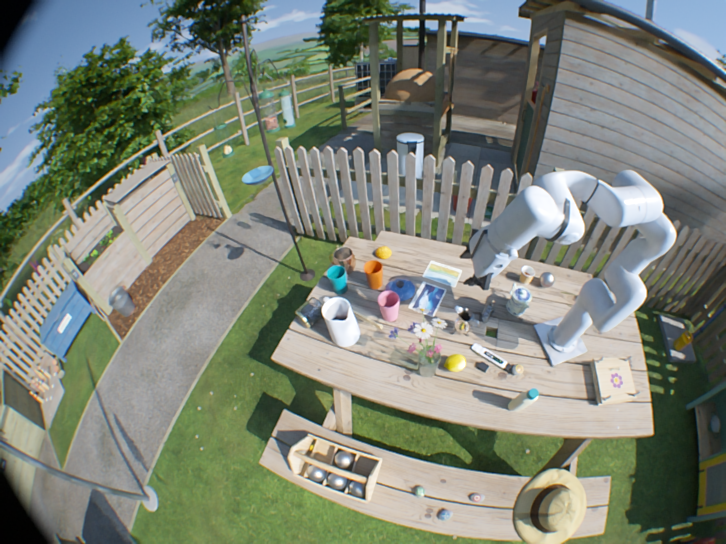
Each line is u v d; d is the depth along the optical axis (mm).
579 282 1470
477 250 567
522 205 398
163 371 1322
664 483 728
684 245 1251
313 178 3330
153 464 798
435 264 1183
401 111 3105
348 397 1007
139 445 850
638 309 1792
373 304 1026
